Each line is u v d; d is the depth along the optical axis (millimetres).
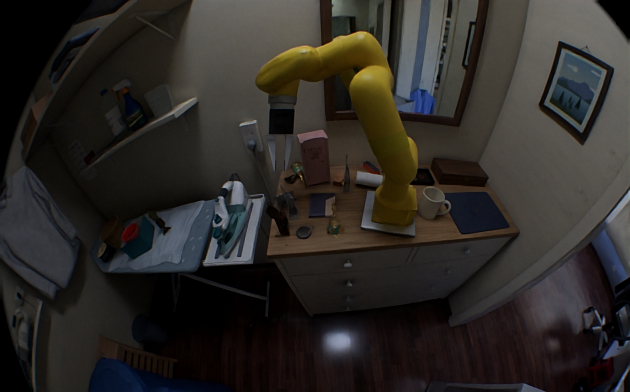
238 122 643
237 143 718
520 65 409
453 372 1098
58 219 320
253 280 1523
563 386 786
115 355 537
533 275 588
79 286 521
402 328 1310
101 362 333
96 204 702
